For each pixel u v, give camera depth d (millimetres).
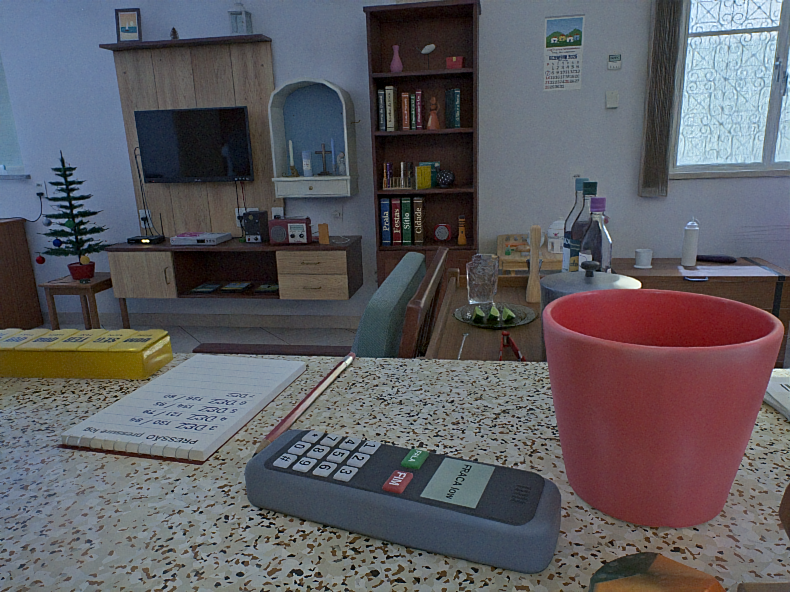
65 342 501
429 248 3328
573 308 329
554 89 3286
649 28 3139
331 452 309
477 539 254
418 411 410
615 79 3228
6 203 4049
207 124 3534
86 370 498
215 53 3516
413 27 3308
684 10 3103
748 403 256
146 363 485
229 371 477
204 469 346
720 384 245
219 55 3515
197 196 3768
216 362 498
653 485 268
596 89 3256
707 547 267
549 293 984
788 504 208
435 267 1327
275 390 441
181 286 3607
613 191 3377
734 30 3088
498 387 445
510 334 1214
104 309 4138
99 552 278
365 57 3414
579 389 272
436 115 3236
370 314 1058
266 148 3612
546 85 3288
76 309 4175
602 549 267
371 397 435
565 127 3332
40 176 3954
